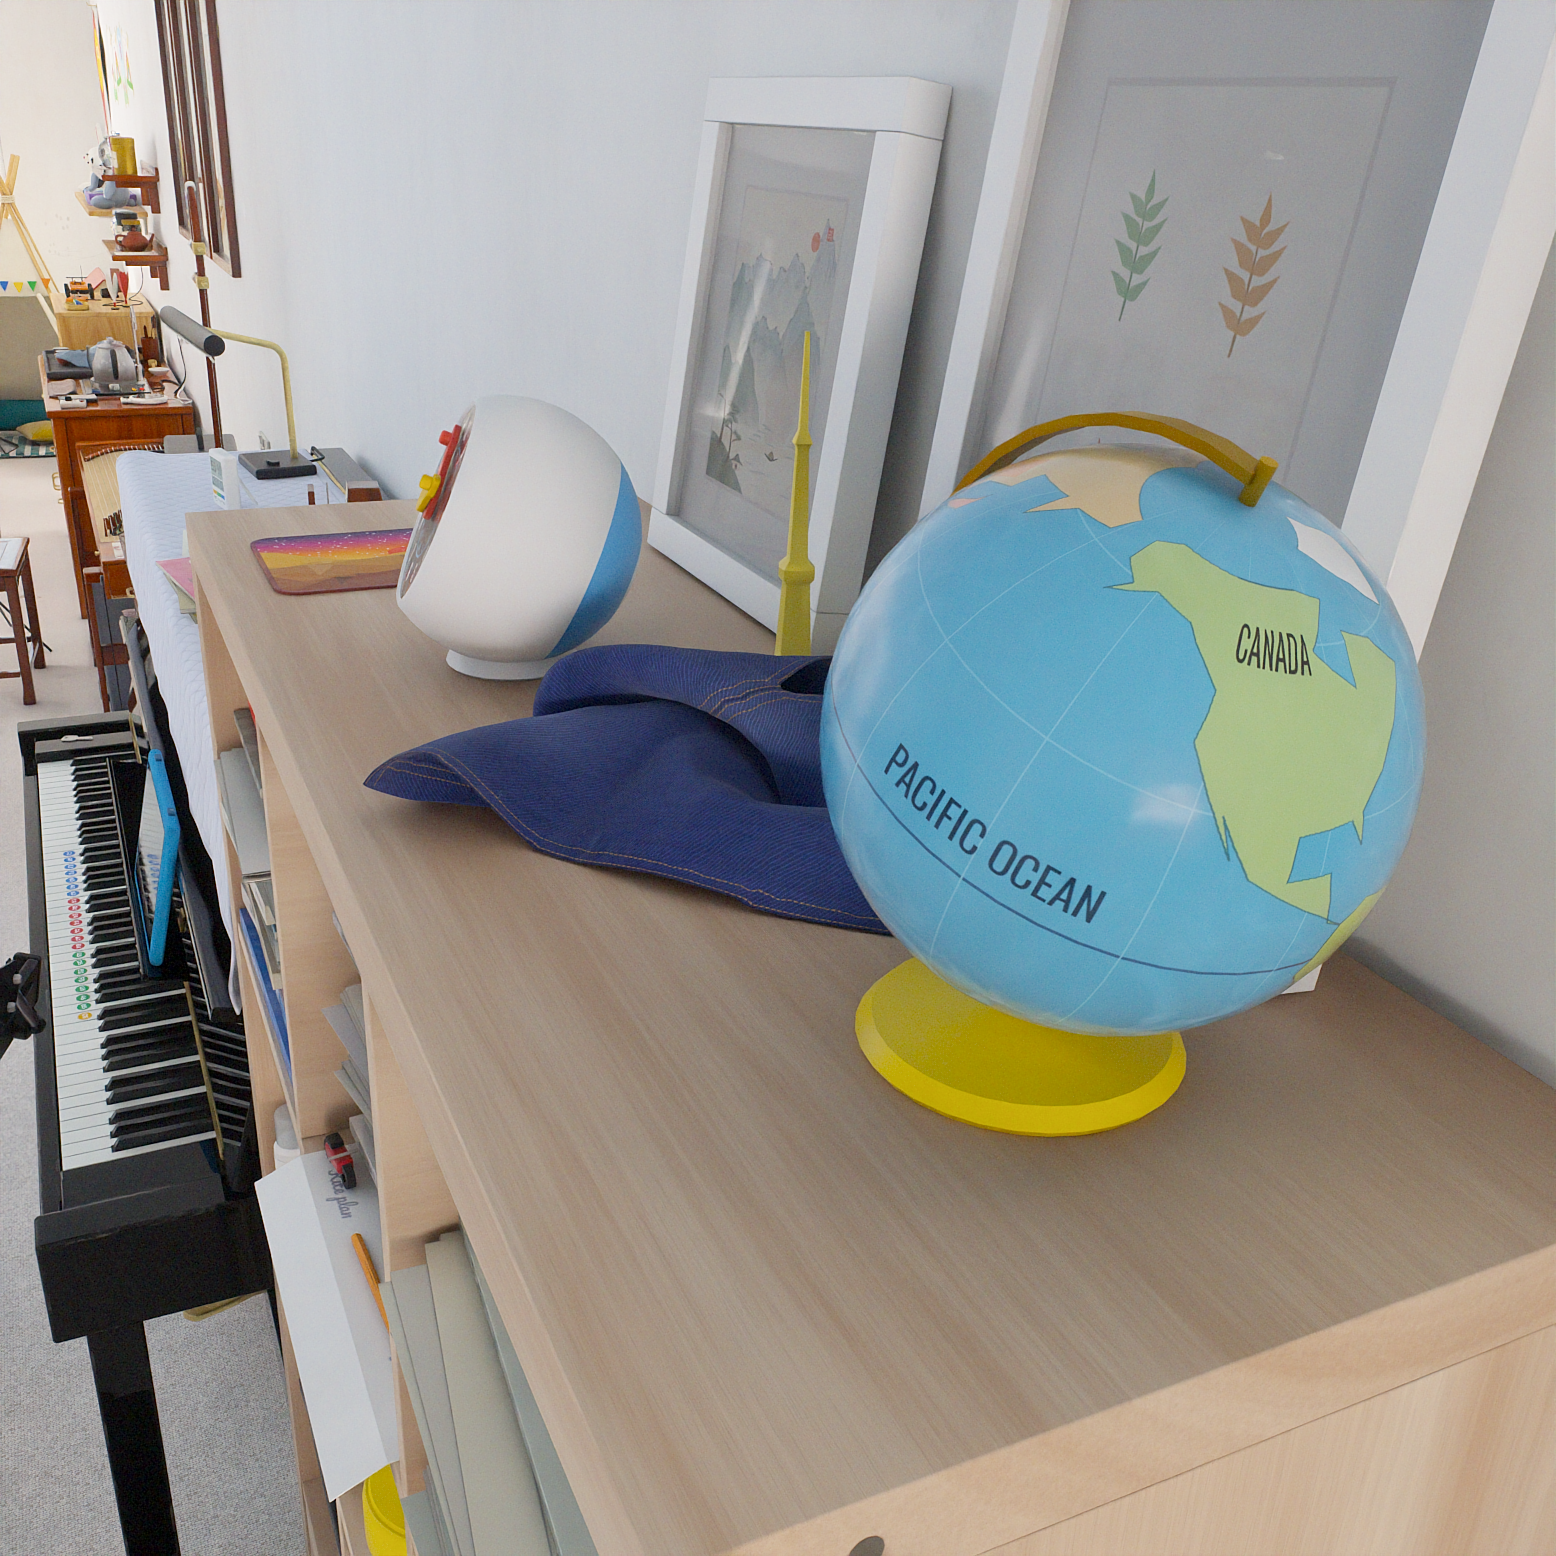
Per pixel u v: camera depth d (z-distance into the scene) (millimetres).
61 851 2341
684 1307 455
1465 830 628
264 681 923
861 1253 480
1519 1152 542
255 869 1120
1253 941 448
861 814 481
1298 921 450
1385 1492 511
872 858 485
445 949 641
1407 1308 472
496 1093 549
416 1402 662
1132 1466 440
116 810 2262
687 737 772
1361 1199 514
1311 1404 469
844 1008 611
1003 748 436
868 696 474
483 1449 638
